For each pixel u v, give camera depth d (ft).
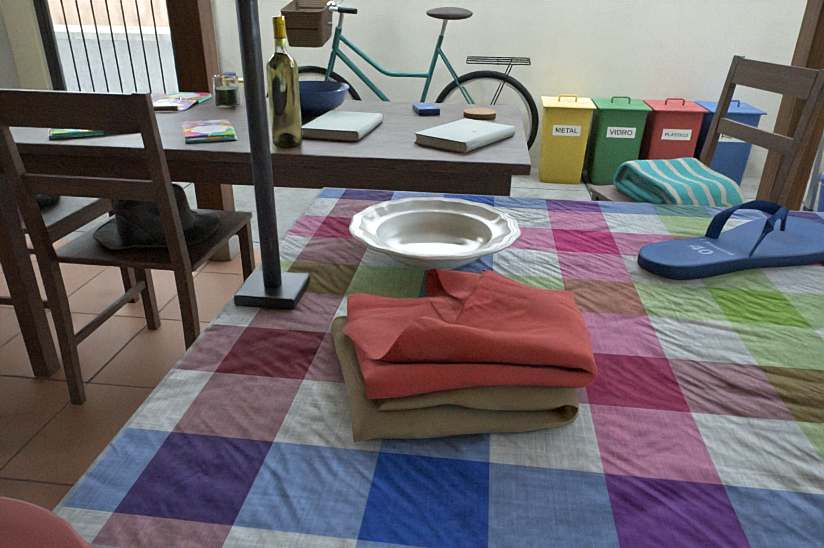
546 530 1.197
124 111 4.580
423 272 2.239
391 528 1.197
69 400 6.042
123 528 1.190
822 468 1.358
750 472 1.344
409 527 1.200
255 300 1.974
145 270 6.914
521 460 1.370
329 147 5.102
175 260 5.190
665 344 1.813
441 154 4.937
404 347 1.490
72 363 5.796
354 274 2.218
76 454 5.357
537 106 13.058
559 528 1.202
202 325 7.355
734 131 7.172
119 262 5.426
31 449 5.407
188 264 5.278
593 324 1.914
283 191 11.979
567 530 1.197
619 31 12.261
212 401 1.548
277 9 12.860
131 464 1.346
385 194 3.039
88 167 5.371
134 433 1.437
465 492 1.283
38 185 5.026
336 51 12.039
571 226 2.672
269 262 1.989
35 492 4.960
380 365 1.538
